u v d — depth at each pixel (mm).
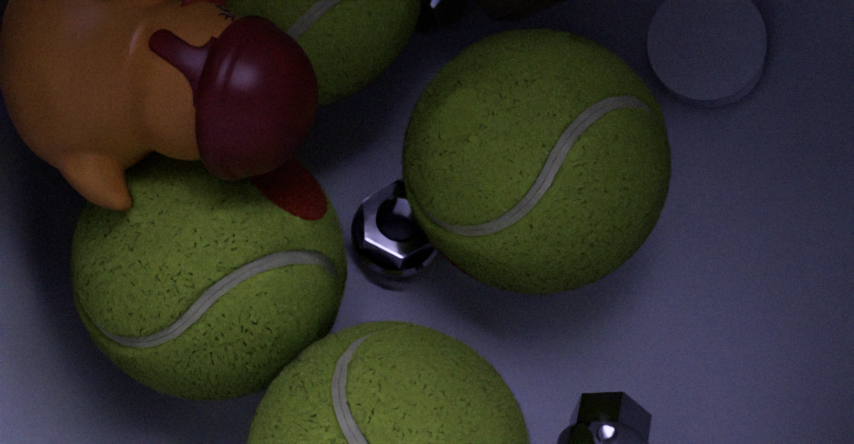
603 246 329
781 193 386
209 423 372
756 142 390
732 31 376
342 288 343
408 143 342
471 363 314
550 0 353
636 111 328
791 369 371
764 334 377
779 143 388
